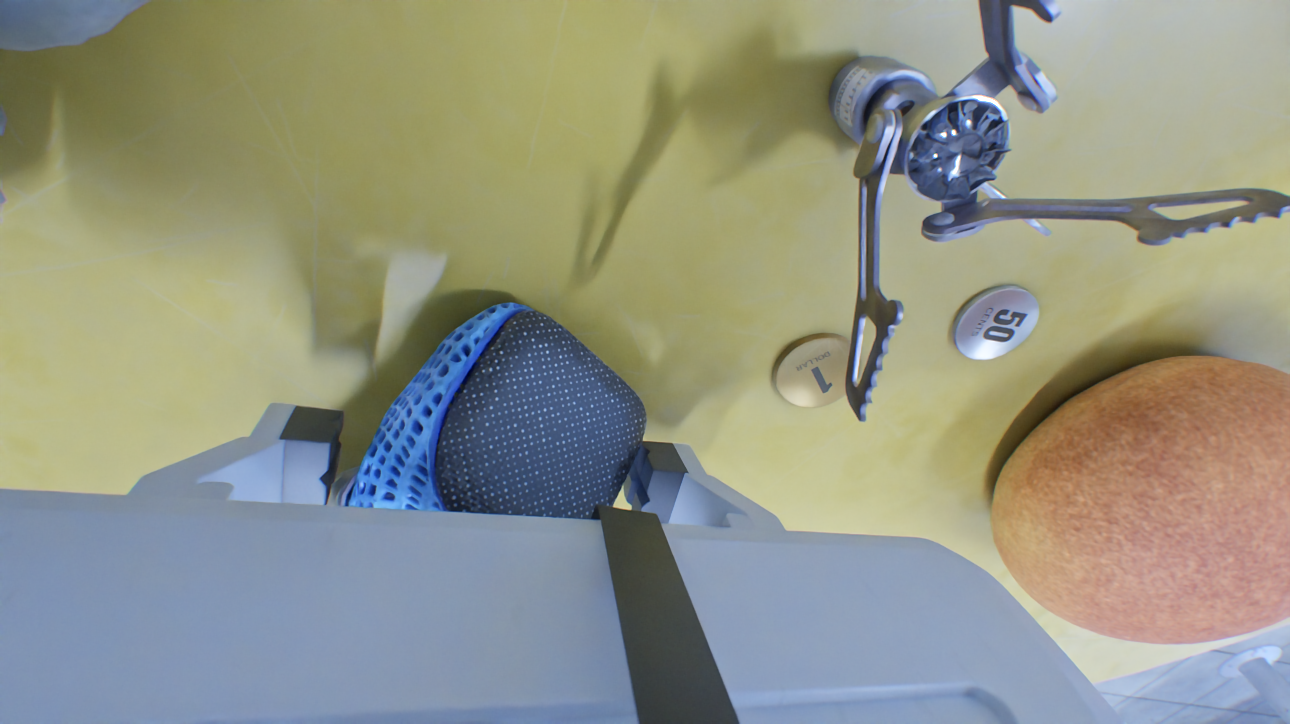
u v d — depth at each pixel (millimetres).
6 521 79
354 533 93
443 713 72
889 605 111
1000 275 163
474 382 130
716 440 188
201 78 119
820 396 178
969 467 206
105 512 84
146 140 125
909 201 148
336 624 78
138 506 87
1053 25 129
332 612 80
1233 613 165
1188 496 156
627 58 124
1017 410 193
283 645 74
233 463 112
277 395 163
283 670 71
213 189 131
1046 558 181
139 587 76
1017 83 95
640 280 154
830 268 157
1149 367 177
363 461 136
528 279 151
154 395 159
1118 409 170
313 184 133
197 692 66
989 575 129
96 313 145
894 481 206
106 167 127
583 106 129
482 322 138
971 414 192
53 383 154
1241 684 2123
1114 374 188
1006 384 186
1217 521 155
